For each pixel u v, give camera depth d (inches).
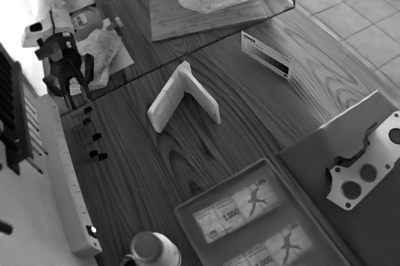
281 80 29.86
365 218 21.32
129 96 29.56
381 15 83.25
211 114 26.96
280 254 19.99
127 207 22.79
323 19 82.57
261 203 22.12
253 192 22.67
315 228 21.07
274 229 21.36
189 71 28.46
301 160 24.61
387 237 20.26
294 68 30.72
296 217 21.81
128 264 19.60
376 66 71.44
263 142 25.89
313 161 24.49
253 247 20.40
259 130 26.62
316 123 26.74
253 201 22.25
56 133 22.56
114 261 20.17
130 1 39.55
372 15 83.28
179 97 28.45
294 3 38.55
